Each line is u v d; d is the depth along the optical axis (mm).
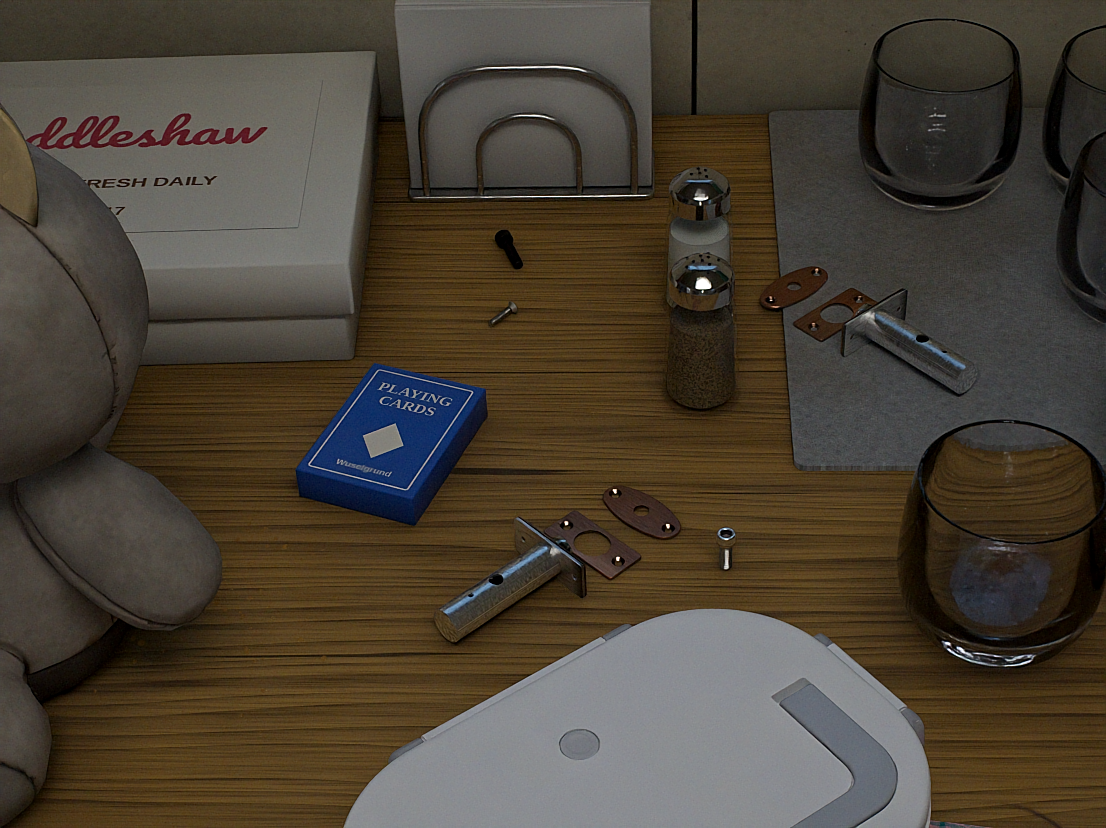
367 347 1169
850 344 1138
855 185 1267
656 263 1220
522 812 771
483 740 798
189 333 1148
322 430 1116
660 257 1224
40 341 813
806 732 795
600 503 1064
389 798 778
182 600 902
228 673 984
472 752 794
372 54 1276
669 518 1051
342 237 1130
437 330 1179
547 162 1265
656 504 1059
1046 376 1122
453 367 1153
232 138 1209
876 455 1079
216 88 1252
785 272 1202
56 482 894
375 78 1270
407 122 1250
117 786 934
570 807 772
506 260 1227
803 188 1267
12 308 806
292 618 1010
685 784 778
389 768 790
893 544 1033
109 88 1256
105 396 847
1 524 908
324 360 1161
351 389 1141
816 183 1270
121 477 902
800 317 1170
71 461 898
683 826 763
